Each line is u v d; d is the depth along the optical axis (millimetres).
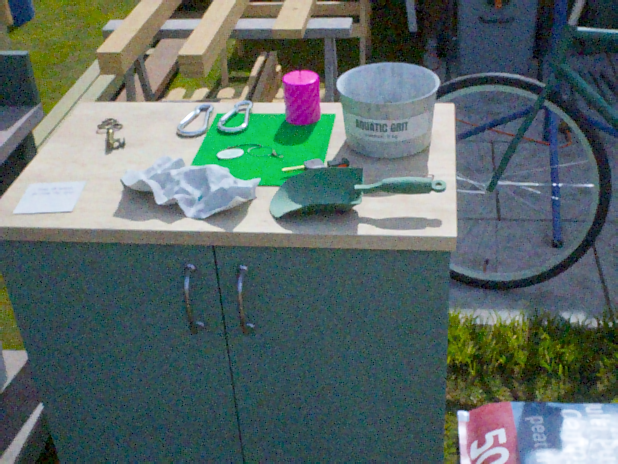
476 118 3758
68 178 1636
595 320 2579
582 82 2430
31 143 1970
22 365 2218
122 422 1751
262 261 1492
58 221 1507
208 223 1477
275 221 1471
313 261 1480
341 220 1464
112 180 1621
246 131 1760
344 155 1659
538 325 2529
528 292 2709
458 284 2762
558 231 2910
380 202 1507
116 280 1553
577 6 2348
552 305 2648
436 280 1471
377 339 1556
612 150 3456
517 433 2043
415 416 1648
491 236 2983
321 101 3887
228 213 1501
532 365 2389
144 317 1593
